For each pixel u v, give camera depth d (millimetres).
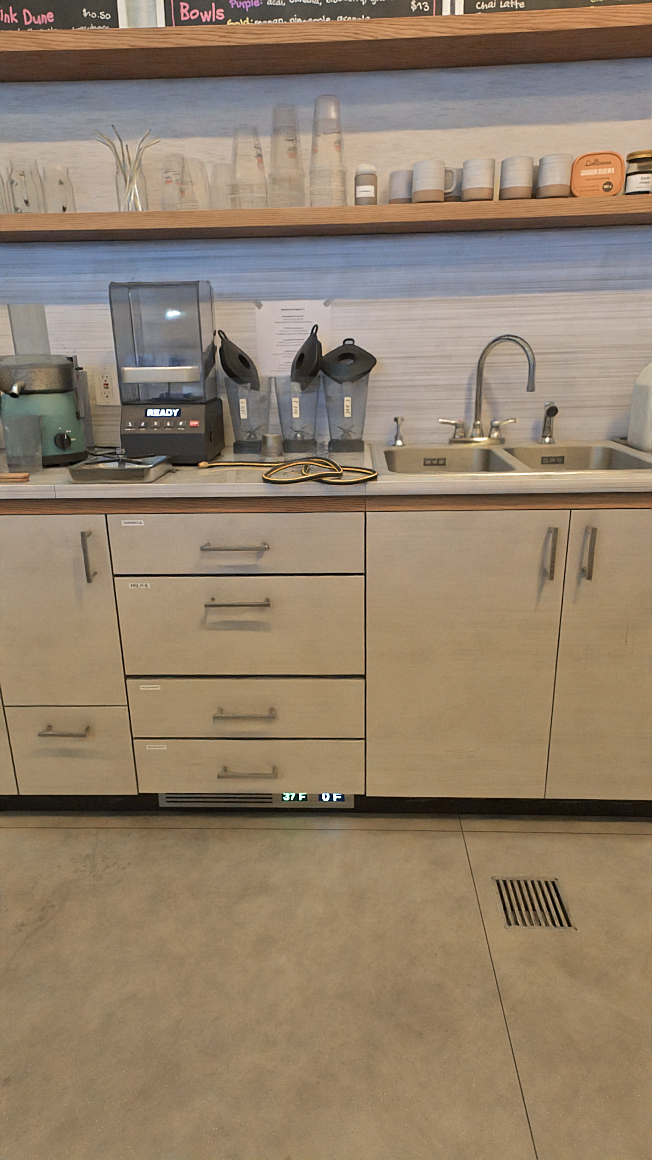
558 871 1695
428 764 1779
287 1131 1155
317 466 1749
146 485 1562
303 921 1562
